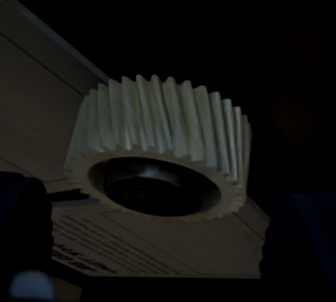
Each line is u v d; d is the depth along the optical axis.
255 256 0.313
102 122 0.124
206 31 0.142
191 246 0.316
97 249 0.359
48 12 0.145
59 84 0.171
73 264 0.414
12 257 0.076
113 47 0.155
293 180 0.218
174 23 0.141
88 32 0.150
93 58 0.162
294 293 0.083
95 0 0.138
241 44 0.144
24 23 0.145
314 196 0.087
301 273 0.080
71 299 1.857
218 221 0.267
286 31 0.137
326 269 0.070
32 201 0.086
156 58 0.153
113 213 0.283
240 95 0.167
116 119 0.122
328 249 0.074
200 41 0.146
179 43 0.148
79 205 0.280
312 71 0.150
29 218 0.086
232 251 0.312
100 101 0.128
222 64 0.154
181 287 0.418
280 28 0.136
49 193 0.282
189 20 0.139
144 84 0.126
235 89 0.164
